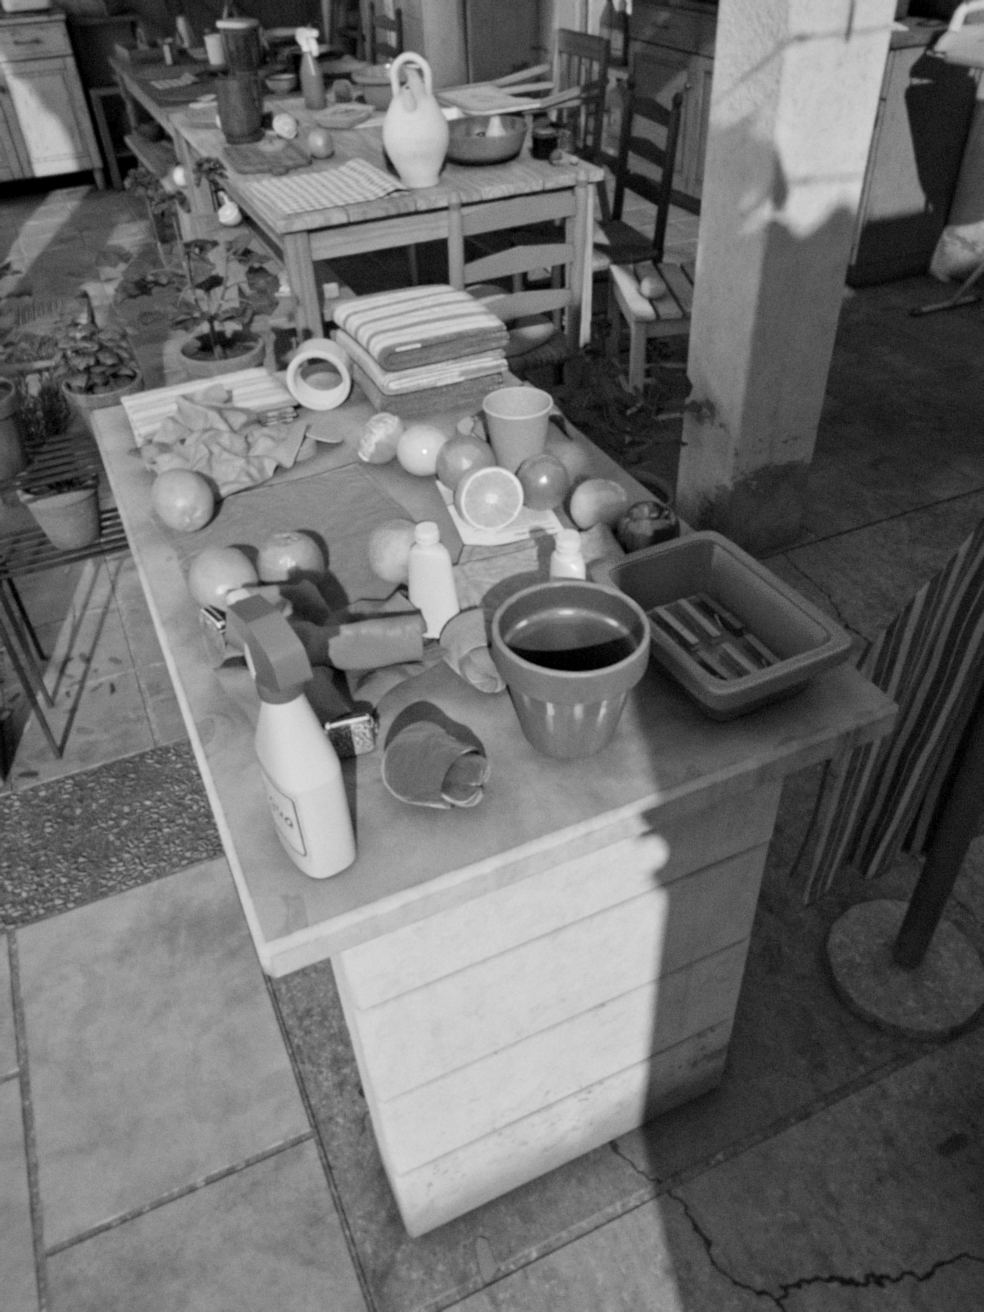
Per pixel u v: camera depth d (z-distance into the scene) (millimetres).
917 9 3891
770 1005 1612
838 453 3008
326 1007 1638
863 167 2075
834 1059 1538
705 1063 1436
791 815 1919
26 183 5824
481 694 1016
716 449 2461
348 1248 1357
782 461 2465
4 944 1755
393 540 1134
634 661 860
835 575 2523
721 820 1081
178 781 2046
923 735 1308
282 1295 1315
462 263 2281
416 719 991
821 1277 1309
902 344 3613
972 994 1588
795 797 1954
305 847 815
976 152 3856
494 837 871
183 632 1114
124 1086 1545
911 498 2795
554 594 951
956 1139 1437
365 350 1513
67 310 2911
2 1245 1375
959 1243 1334
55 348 2697
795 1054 1547
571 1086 1301
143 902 1814
